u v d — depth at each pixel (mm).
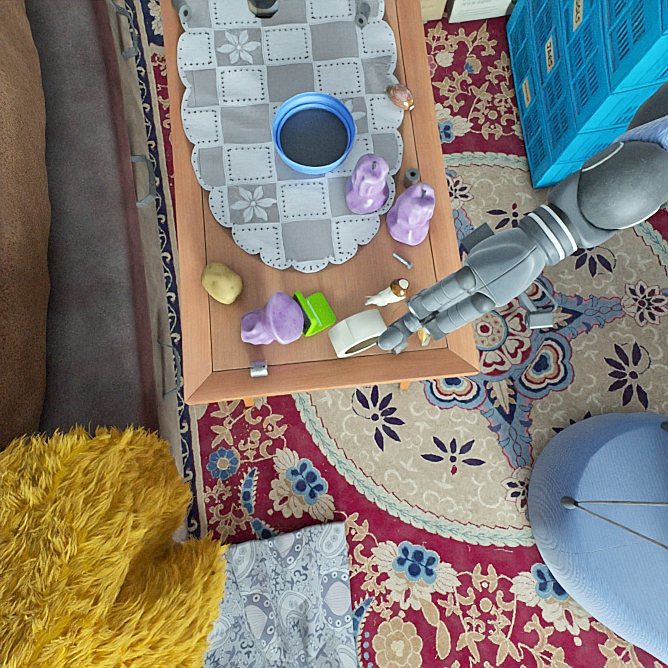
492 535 1354
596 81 1292
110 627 744
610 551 1182
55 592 706
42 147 1121
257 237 1004
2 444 911
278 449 1397
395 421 1422
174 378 1389
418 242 999
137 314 1127
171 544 1045
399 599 1312
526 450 1410
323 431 1411
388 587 1318
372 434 1412
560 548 1230
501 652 1291
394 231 991
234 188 1035
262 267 993
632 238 1574
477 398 1443
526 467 1399
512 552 1345
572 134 1376
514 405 1440
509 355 1477
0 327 886
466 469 1394
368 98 1088
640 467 1229
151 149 1622
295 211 1020
